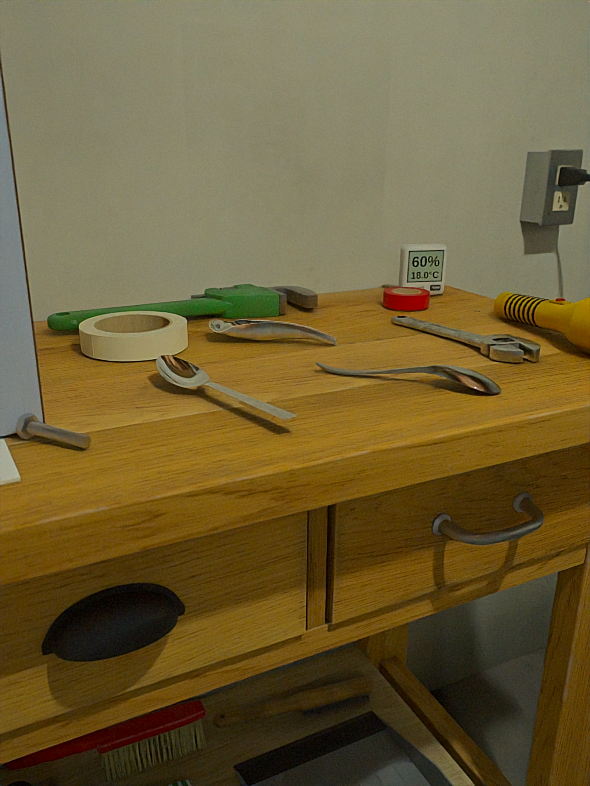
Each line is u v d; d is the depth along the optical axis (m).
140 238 0.891
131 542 0.442
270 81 0.903
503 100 1.071
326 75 0.933
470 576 0.674
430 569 0.646
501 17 1.024
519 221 1.159
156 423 0.552
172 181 0.887
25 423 0.512
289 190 0.961
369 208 1.026
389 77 0.975
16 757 0.518
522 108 1.091
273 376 0.663
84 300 0.884
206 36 0.851
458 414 0.574
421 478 0.538
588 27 1.098
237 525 0.475
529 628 1.529
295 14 0.890
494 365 0.700
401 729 1.102
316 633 0.615
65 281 0.867
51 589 0.481
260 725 1.107
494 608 1.454
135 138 0.851
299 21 0.895
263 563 0.556
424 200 1.064
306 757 1.043
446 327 0.801
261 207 0.951
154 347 0.703
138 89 0.835
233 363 0.701
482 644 1.474
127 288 0.904
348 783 1.006
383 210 1.037
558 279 1.240
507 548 0.686
